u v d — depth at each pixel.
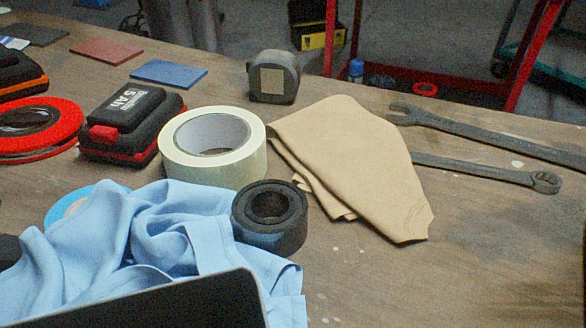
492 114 0.562
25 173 0.471
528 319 0.337
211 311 0.252
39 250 0.336
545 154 0.482
